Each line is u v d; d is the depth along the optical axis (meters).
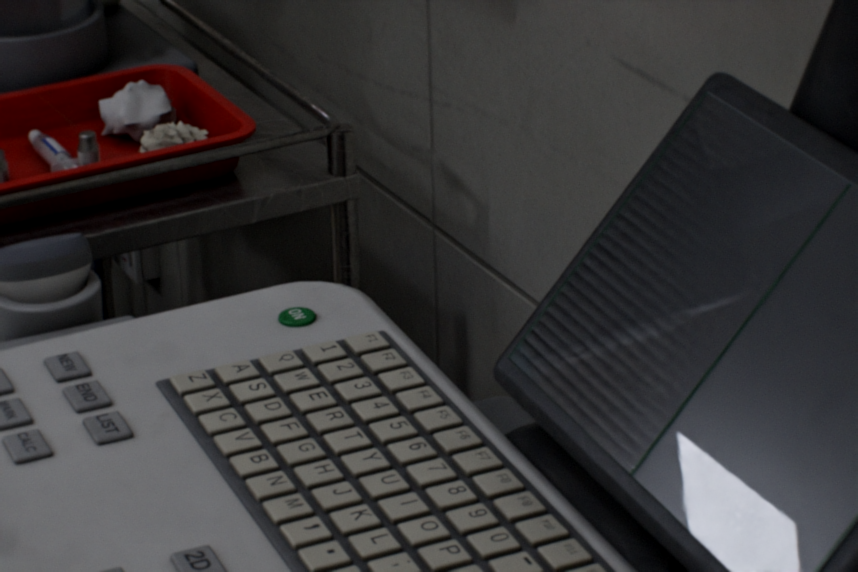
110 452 1.096
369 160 1.990
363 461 1.071
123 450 1.097
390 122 1.934
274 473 1.064
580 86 1.633
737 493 0.952
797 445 0.941
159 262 2.566
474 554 1.004
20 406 1.133
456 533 1.020
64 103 1.833
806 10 1.371
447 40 1.804
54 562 1.011
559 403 1.062
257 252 2.284
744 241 1.022
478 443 1.085
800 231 0.999
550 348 1.085
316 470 1.065
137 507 1.050
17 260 1.237
